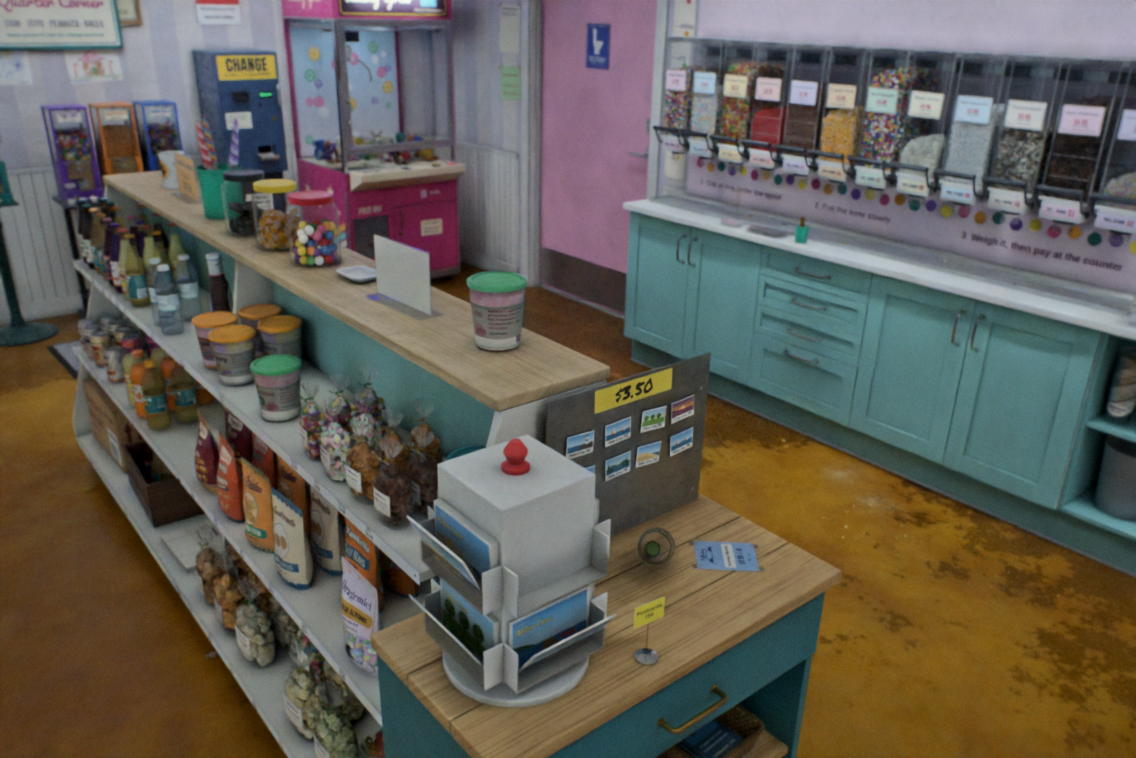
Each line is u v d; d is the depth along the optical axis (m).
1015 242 3.454
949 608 2.886
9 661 2.576
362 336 2.172
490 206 6.225
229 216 2.741
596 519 1.372
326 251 2.269
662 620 1.561
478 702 1.370
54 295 5.317
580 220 5.626
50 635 2.684
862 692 2.522
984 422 3.303
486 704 1.366
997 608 2.890
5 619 2.749
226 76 5.192
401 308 1.979
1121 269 3.186
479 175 6.244
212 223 2.695
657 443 1.798
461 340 1.798
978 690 2.538
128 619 2.759
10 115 4.903
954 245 3.648
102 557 3.062
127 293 2.950
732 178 4.465
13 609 2.794
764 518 3.376
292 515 2.046
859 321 3.611
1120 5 3.002
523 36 5.503
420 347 1.757
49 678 2.515
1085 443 3.103
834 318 3.709
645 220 4.439
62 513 3.318
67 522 3.261
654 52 4.698
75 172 4.902
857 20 3.749
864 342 3.616
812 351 3.829
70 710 2.403
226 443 2.312
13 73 4.850
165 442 2.766
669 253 4.373
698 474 1.925
